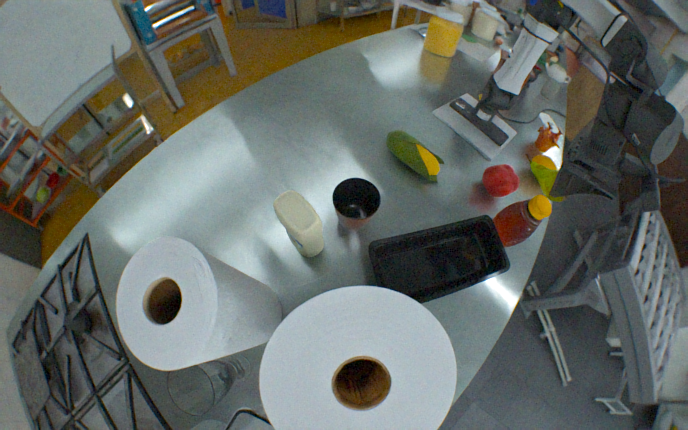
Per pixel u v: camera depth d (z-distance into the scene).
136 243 0.396
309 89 0.623
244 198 0.452
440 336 0.166
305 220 0.275
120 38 1.059
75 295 0.348
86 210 1.400
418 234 0.375
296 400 0.142
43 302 0.279
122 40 1.086
